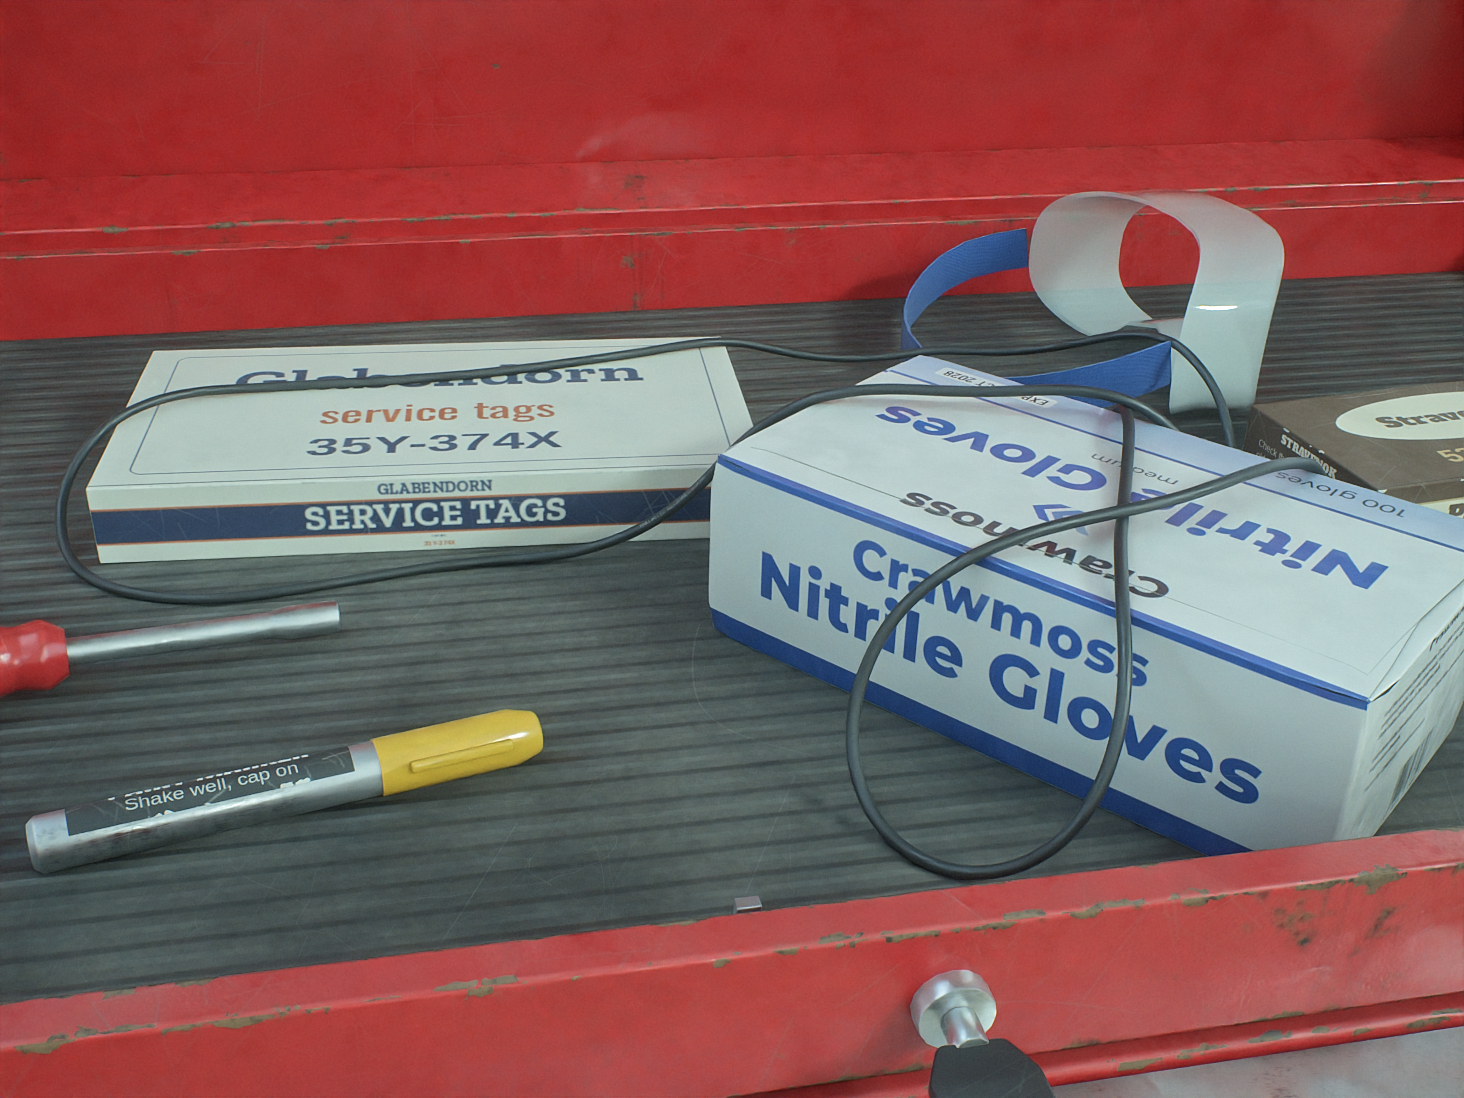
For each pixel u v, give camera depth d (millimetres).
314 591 549
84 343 746
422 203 781
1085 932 362
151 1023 322
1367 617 424
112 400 689
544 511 577
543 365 649
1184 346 651
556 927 406
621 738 479
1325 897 373
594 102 815
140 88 766
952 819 449
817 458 502
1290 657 406
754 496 497
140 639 495
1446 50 894
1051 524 450
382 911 410
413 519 571
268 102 782
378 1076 340
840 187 823
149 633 496
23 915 405
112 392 696
